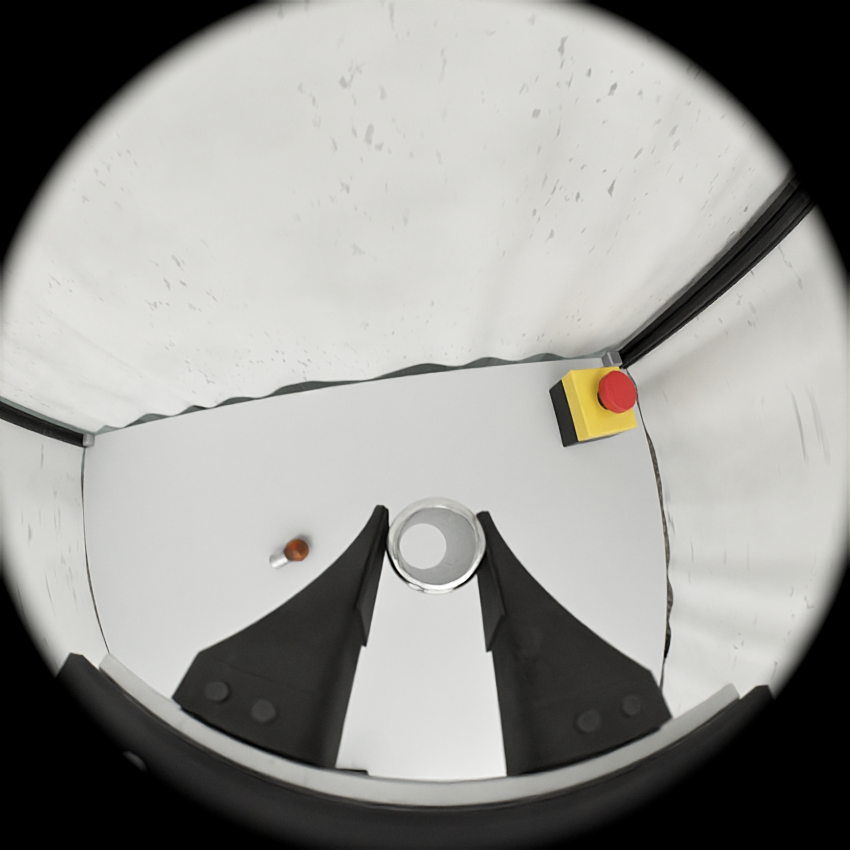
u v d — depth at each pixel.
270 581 0.240
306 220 0.112
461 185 0.110
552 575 0.250
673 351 0.237
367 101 0.064
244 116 0.052
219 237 0.106
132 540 0.234
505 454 0.284
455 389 0.302
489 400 0.300
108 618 0.188
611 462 0.284
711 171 0.064
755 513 0.135
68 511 0.200
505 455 0.284
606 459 0.285
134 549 0.231
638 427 0.296
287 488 0.268
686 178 0.079
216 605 0.226
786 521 0.097
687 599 0.209
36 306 0.059
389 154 0.091
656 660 0.208
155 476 0.262
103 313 0.110
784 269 0.076
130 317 0.126
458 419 0.293
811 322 0.063
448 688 0.213
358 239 0.136
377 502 0.268
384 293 0.186
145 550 0.233
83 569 0.198
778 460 0.114
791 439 0.100
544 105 0.063
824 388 0.062
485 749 0.183
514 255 0.163
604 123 0.066
